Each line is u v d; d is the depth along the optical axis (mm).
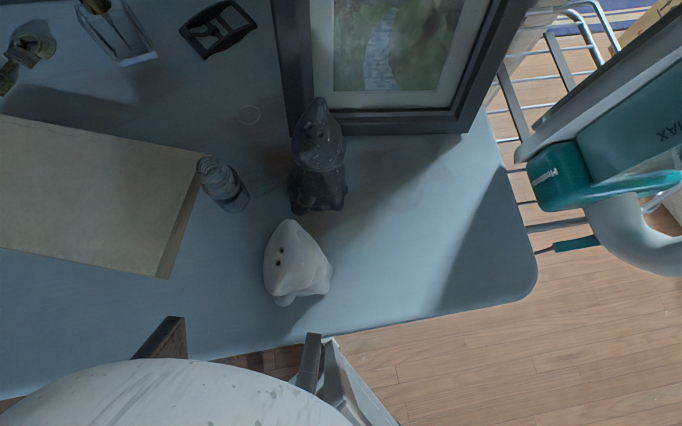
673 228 1257
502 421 1036
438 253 275
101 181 256
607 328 1136
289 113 265
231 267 262
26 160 258
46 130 269
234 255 265
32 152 261
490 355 1090
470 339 1101
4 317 243
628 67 204
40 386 233
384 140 302
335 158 186
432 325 1108
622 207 267
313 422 54
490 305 270
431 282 268
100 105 297
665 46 185
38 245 236
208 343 246
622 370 1100
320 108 177
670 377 1102
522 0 204
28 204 246
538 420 1043
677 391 1090
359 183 289
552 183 274
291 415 53
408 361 1071
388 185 290
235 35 315
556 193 272
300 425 52
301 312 256
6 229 239
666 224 1260
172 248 252
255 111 303
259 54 322
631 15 1549
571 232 1230
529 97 1393
